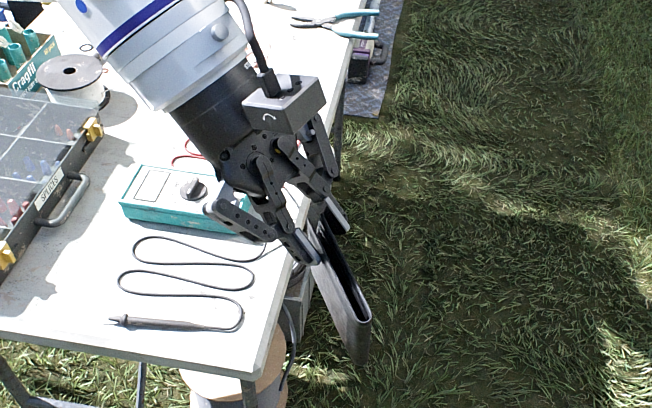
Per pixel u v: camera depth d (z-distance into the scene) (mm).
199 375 1268
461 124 2176
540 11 2728
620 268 1723
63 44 1123
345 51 1139
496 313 1630
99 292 755
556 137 2137
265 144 491
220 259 794
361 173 1990
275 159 495
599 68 2433
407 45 2521
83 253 796
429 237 1807
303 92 413
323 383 1478
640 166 2044
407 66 2390
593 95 2287
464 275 1713
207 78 438
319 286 562
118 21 412
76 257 791
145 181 839
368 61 2255
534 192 1948
